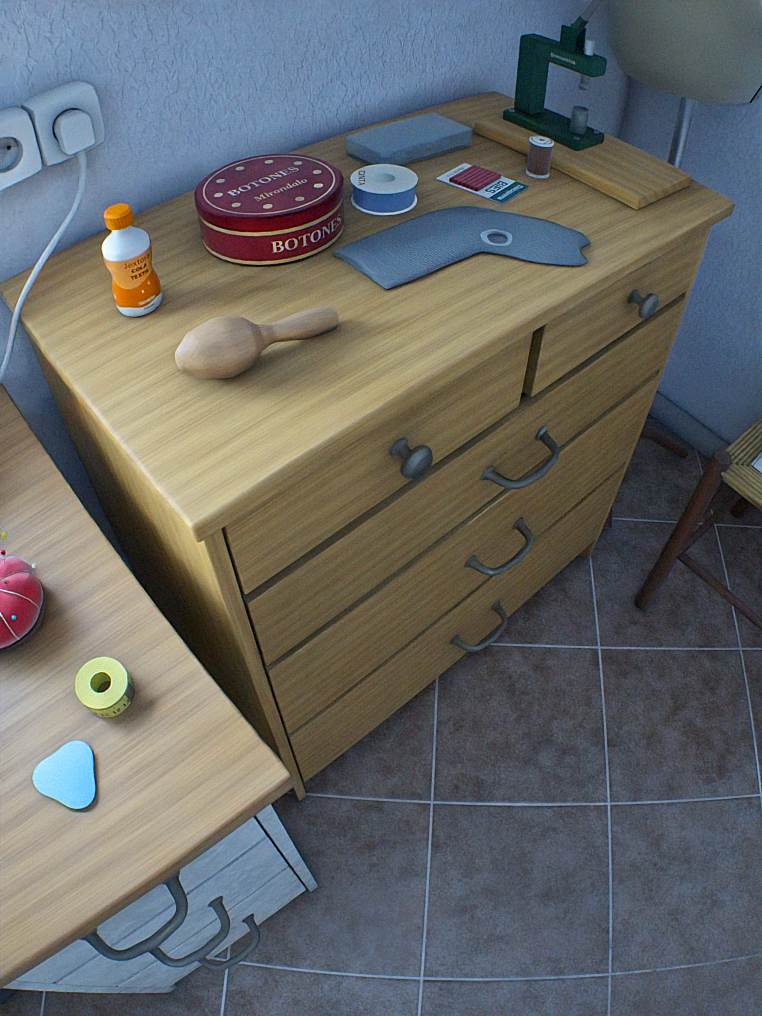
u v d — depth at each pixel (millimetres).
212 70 706
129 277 601
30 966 416
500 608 1189
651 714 1276
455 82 956
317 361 595
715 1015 919
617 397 979
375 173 745
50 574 603
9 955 407
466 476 795
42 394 851
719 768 1201
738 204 1212
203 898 683
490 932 1050
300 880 1045
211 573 596
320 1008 975
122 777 497
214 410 563
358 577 771
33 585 554
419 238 694
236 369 562
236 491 515
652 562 1478
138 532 835
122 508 838
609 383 922
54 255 718
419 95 933
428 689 1322
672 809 1161
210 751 511
